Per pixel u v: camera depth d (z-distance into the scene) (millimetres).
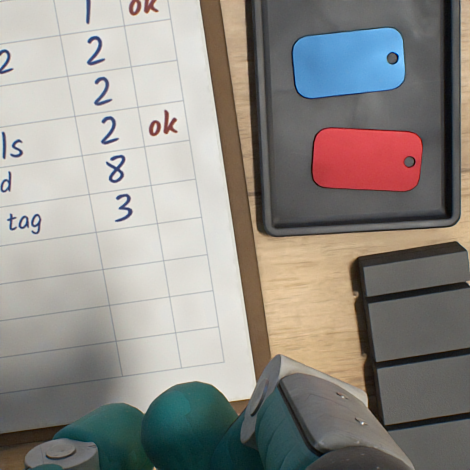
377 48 420
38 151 429
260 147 421
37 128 426
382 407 444
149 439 195
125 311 446
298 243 445
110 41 418
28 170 430
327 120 428
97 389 455
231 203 437
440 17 419
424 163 434
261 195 433
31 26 416
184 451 192
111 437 216
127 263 441
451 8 409
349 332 456
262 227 443
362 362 459
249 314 450
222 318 448
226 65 423
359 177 433
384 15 418
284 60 422
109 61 420
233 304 446
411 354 438
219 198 435
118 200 434
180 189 433
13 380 453
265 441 150
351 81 423
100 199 434
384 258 436
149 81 422
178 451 192
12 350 450
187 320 448
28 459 207
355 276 450
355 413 145
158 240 439
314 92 424
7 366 452
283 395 157
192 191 434
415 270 429
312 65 421
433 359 439
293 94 426
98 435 215
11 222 436
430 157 433
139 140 428
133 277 443
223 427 195
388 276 429
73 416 458
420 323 434
